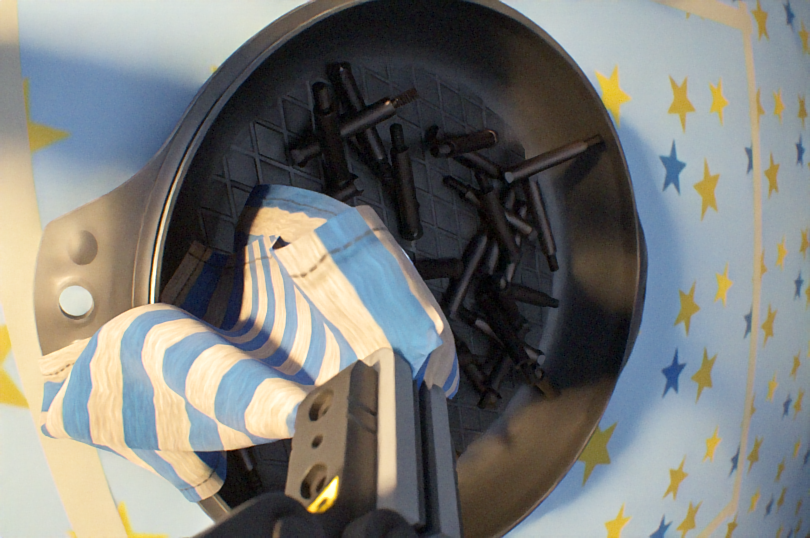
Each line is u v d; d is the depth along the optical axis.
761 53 0.567
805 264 0.726
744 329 0.602
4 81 0.188
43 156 0.203
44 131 0.202
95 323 0.180
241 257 0.221
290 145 0.254
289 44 0.215
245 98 0.235
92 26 0.205
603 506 0.470
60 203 0.210
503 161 0.338
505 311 0.329
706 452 0.587
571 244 0.372
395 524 0.075
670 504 0.553
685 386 0.526
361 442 0.089
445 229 0.320
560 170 0.353
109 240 0.178
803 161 0.681
